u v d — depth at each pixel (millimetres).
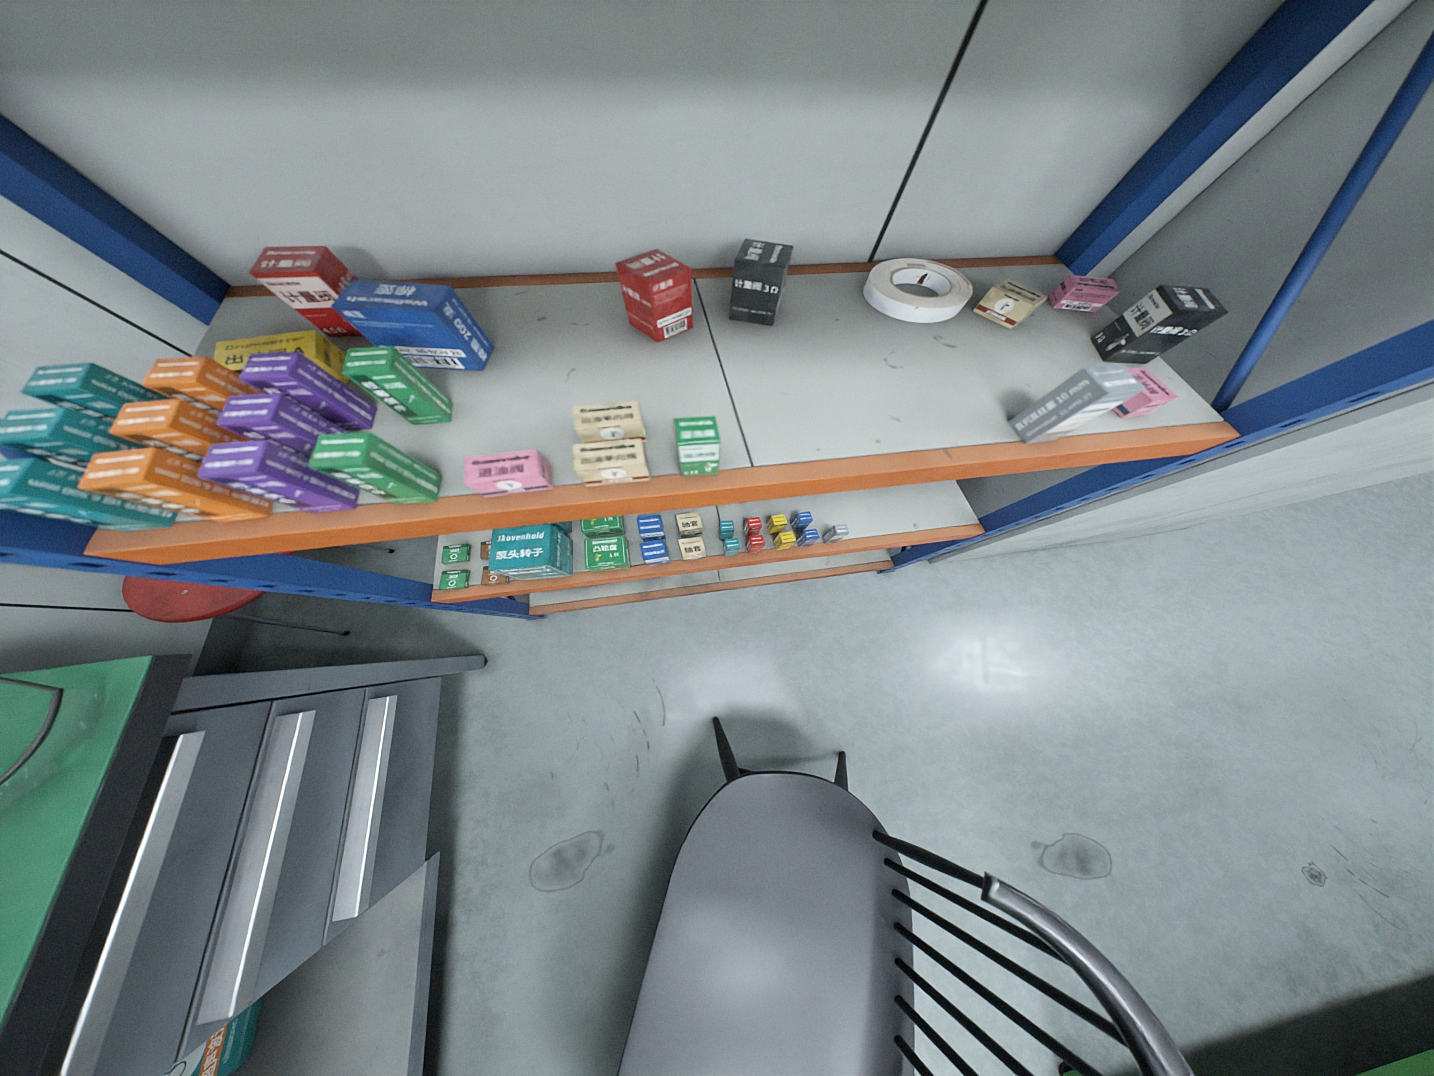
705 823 702
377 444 293
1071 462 452
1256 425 433
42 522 302
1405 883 1035
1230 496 838
